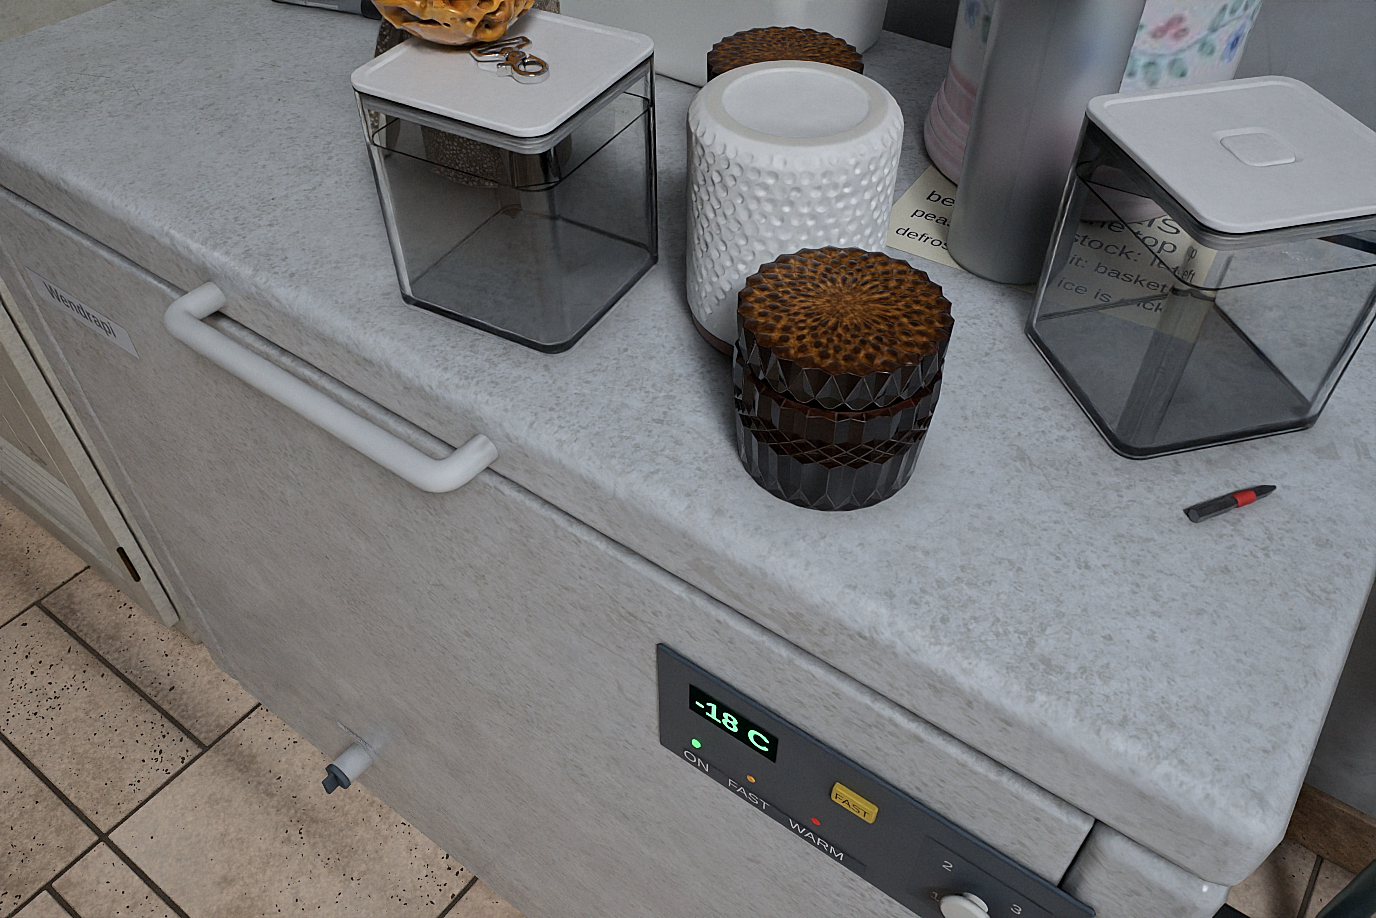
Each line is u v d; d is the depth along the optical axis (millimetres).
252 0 944
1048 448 543
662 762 704
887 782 544
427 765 1062
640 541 545
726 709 595
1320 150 484
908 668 469
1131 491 522
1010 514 511
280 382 611
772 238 524
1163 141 490
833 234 524
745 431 509
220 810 1308
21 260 903
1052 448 543
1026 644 458
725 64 653
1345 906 1081
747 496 519
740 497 519
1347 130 498
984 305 629
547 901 1090
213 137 769
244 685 1373
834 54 661
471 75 537
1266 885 1244
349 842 1279
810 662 529
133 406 953
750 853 704
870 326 468
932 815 531
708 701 602
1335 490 523
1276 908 1225
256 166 740
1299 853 1272
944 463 535
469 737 925
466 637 787
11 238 885
